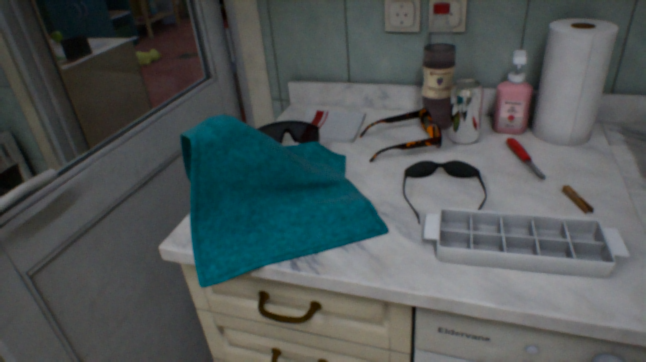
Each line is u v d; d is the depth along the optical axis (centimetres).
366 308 72.0
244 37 117.2
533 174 83.5
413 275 64.2
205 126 68.5
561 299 58.3
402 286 62.6
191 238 69.8
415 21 101.4
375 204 79.5
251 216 73.7
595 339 59.3
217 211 71.1
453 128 93.9
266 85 123.2
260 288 77.6
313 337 80.1
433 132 94.8
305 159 83.7
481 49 101.0
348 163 92.3
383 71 110.9
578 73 83.3
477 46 100.9
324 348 80.9
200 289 82.9
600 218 71.4
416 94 109.1
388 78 111.5
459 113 91.2
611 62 94.2
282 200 77.3
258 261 68.7
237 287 79.3
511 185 81.1
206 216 70.4
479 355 67.8
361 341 76.5
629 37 90.7
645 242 65.9
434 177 85.3
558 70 85.1
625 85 95.7
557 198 76.7
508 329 63.1
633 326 53.9
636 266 62.1
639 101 94.5
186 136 67.3
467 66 104.0
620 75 95.0
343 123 107.3
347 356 81.2
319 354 83.0
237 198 72.2
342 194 81.5
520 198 77.6
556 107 88.4
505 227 70.5
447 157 91.2
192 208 68.7
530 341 63.0
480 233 66.9
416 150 94.6
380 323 73.5
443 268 64.9
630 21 89.3
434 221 69.1
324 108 117.1
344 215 75.7
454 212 71.6
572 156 87.8
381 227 72.9
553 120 90.0
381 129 104.2
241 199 72.7
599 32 79.6
